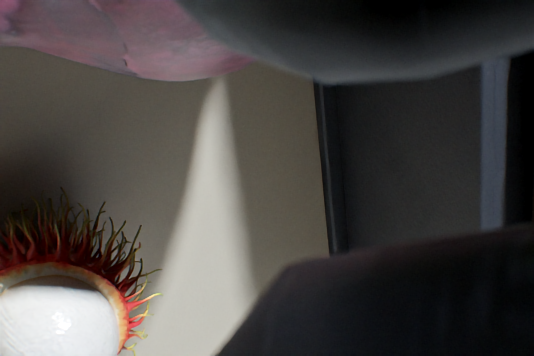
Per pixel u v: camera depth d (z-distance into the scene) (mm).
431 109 277
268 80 309
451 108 269
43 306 269
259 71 307
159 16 202
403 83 284
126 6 201
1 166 282
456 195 282
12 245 275
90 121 289
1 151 280
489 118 261
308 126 324
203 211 320
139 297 294
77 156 292
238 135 313
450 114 271
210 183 317
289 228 339
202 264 329
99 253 297
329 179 332
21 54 270
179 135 304
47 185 291
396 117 293
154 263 321
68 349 267
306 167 331
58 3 206
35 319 267
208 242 326
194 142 307
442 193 288
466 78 259
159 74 220
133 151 299
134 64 216
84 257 280
